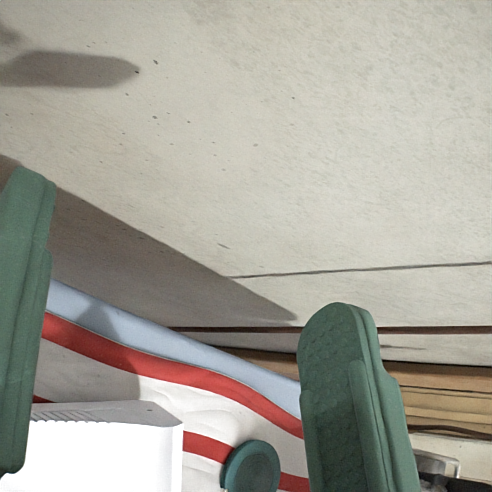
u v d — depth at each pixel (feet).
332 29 0.700
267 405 1.407
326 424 0.546
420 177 0.992
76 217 1.719
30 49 0.898
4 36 0.874
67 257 2.249
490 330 1.221
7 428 0.293
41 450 0.841
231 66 0.830
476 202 1.017
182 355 1.233
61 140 1.218
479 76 0.701
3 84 1.032
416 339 2.079
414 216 1.142
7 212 0.381
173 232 1.620
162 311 2.792
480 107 0.761
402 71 0.740
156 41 0.812
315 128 0.935
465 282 1.410
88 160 1.288
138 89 0.951
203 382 1.264
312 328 0.618
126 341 1.133
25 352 0.328
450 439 5.249
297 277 1.724
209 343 3.365
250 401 1.366
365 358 0.540
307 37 0.727
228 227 1.473
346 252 1.429
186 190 1.315
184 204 1.399
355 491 0.482
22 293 0.349
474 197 1.002
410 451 0.499
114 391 1.099
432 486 1.814
